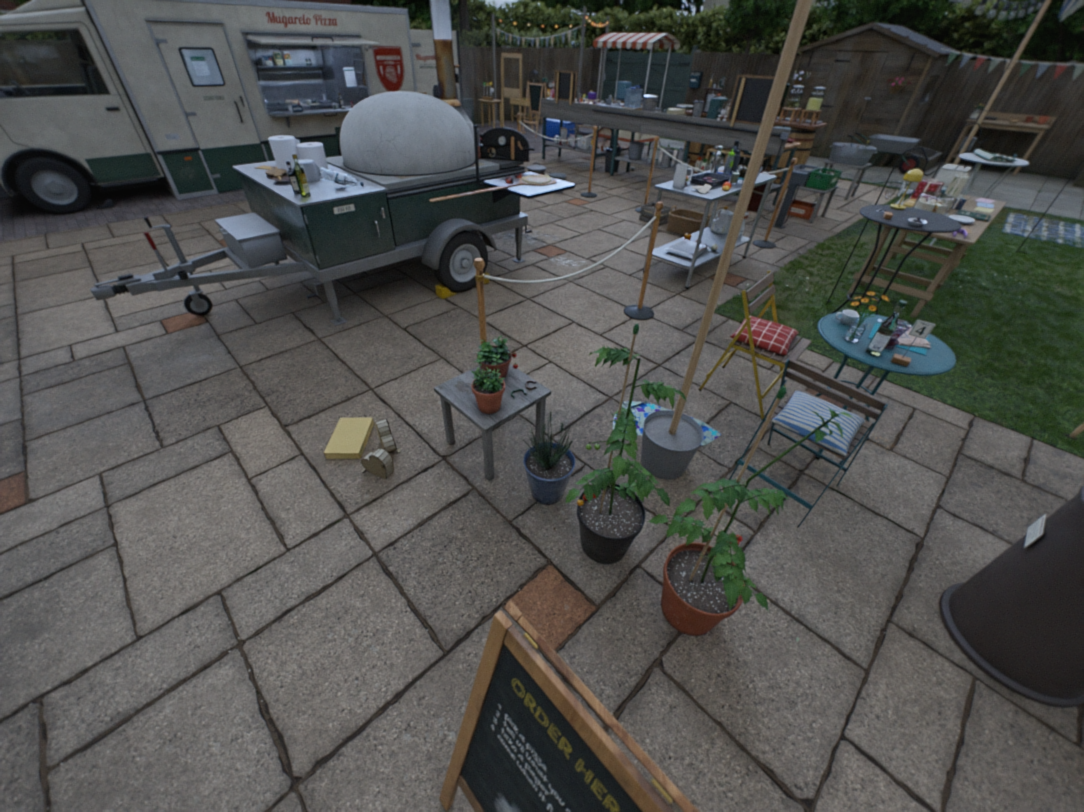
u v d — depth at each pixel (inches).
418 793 56.75
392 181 144.64
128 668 67.29
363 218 137.07
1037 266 200.26
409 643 70.85
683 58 507.18
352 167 154.58
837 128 375.09
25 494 92.09
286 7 249.32
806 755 60.56
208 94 244.47
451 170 156.20
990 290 179.96
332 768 58.53
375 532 86.63
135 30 215.99
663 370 131.56
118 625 72.14
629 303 165.22
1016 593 63.99
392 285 173.45
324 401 117.44
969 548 86.26
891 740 62.04
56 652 68.84
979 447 108.42
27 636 70.58
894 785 58.26
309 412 113.88
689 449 91.08
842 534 88.21
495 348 96.80
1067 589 58.16
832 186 239.99
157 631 71.53
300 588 77.53
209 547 83.41
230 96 251.07
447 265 157.79
